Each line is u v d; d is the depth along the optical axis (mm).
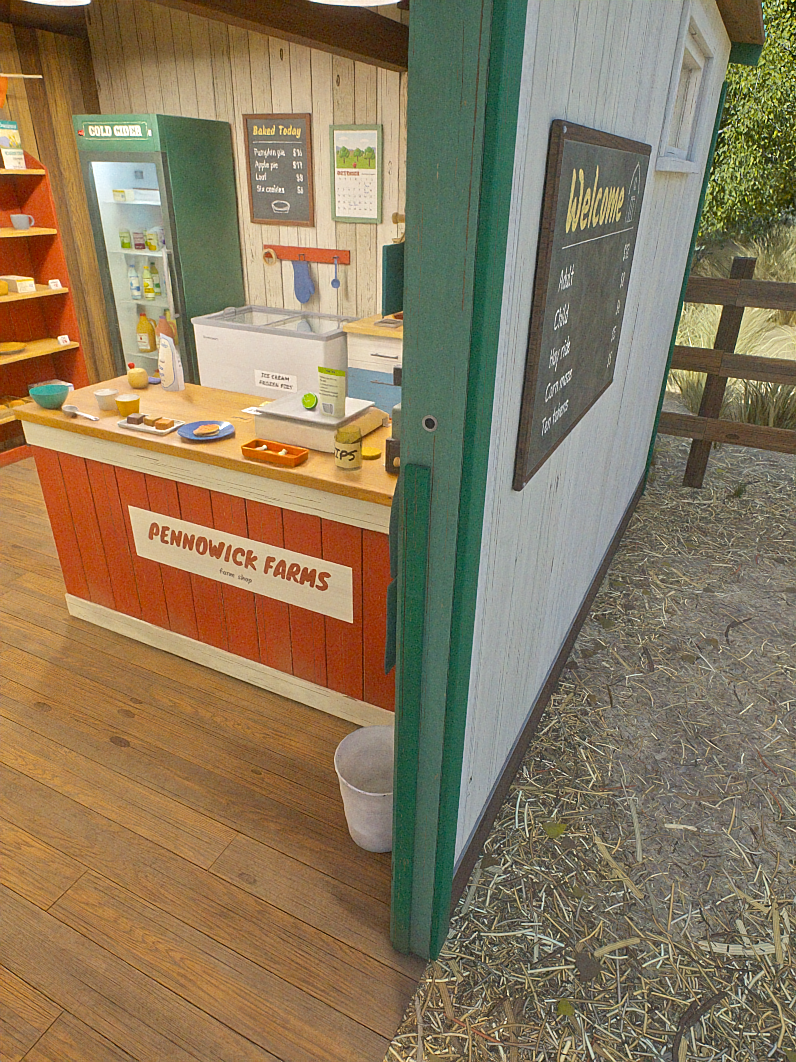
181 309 4136
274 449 2081
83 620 2808
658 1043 1481
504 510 1318
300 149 4032
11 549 3314
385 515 1877
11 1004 1519
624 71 1392
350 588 2064
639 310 2336
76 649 2639
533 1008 1538
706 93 2528
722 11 2564
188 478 2166
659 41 1636
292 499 2005
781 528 3697
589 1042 1480
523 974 1603
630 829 1967
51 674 2506
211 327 4080
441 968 1612
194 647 2523
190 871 1815
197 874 1808
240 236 4468
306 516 2024
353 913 1722
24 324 4401
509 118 846
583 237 1311
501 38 781
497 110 813
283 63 3879
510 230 993
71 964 1598
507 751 1949
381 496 1844
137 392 2607
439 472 1054
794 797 2081
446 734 1284
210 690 2447
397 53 3395
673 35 1777
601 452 2283
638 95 1561
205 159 4037
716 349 3785
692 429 4000
